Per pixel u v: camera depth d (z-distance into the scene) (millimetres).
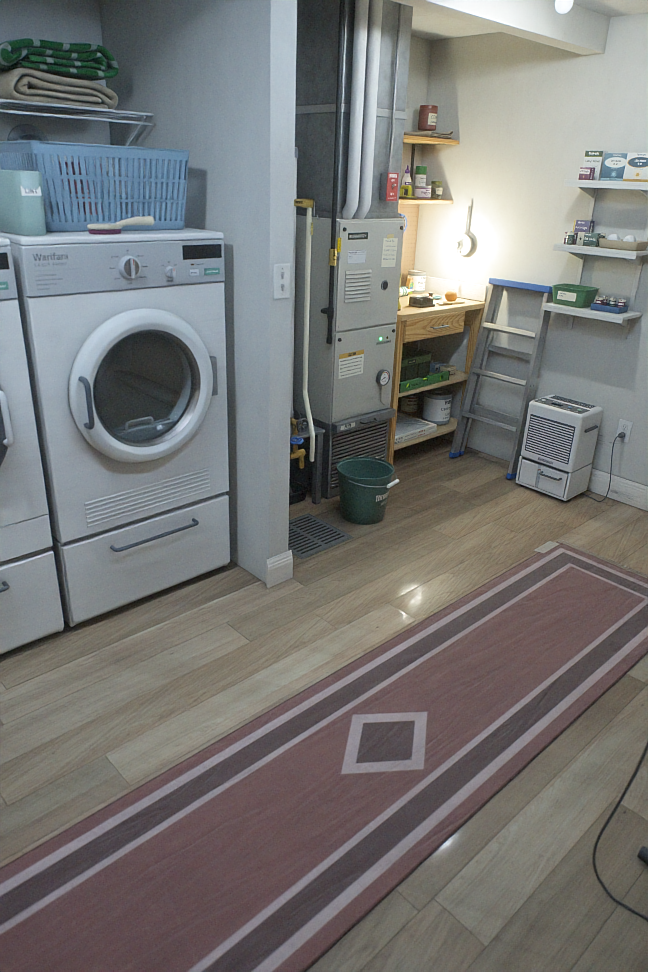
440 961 1490
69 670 2302
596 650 2499
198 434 2560
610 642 2546
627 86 3172
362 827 1782
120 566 2514
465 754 2022
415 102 3907
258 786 1889
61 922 1530
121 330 2163
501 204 3783
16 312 1979
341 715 2149
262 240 2300
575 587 2885
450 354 4295
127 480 2416
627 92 3178
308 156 3091
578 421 3470
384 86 2996
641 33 3075
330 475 3543
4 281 1925
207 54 2262
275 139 2162
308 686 2274
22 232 1967
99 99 2447
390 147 3101
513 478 3939
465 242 3940
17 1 2463
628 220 3319
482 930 1555
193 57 2318
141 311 2205
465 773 1957
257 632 2530
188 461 2569
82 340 2140
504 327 3801
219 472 2689
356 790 1889
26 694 2190
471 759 2006
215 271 2372
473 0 2540
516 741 2077
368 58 2844
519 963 1492
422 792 1891
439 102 3900
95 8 2641
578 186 3244
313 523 3329
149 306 2256
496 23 2693
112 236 2095
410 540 3217
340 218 3062
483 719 2157
